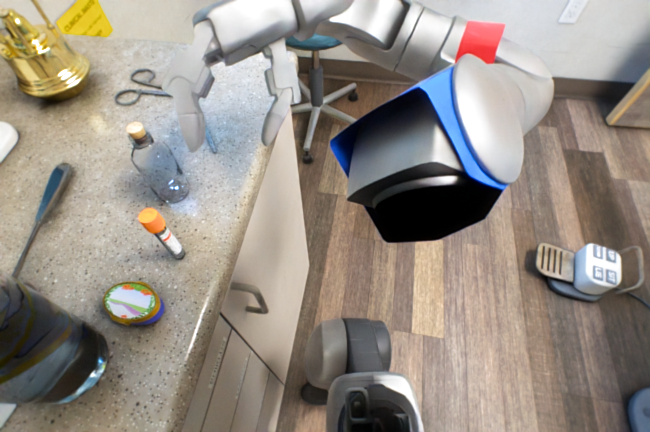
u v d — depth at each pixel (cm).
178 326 33.3
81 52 57.0
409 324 123.0
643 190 149.3
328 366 51.5
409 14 30.7
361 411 38.2
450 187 16.7
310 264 136.1
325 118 177.8
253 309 53.4
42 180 43.2
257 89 50.9
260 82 51.7
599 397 109.6
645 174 153.6
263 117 47.8
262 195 54.2
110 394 30.4
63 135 47.1
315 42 121.9
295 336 122.1
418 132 15.8
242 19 27.5
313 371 56.0
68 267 36.9
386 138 17.5
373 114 20.8
